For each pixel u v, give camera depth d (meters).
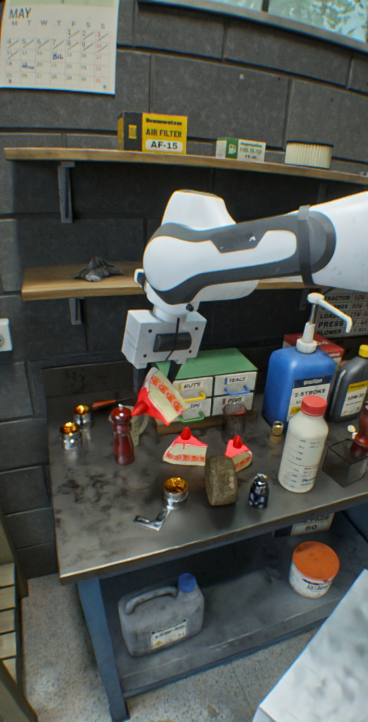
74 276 0.919
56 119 0.862
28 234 0.973
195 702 1.262
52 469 0.935
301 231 0.374
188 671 1.169
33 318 1.087
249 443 1.086
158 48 0.857
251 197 1.146
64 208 0.963
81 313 1.133
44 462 1.347
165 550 0.768
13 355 1.117
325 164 0.974
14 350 1.111
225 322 1.333
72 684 1.269
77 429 1.015
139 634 1.095
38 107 0.834
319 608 1.374
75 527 0.795
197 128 0.992
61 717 1.173
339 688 0.617
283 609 1.363
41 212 0.959
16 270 1.006
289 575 1.460
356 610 0.746
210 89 0.951
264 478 0.867
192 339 0.711
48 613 1.484
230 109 0.995
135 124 0.743
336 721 0.571
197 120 0.981
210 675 1.345
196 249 0.444
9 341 1.049
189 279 0.461
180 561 1.504
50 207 0.960
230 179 1.096
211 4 0.825
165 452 0.985
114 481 0.919
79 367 1.192
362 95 1.101
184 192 0.540
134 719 1.197
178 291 0.478
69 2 0.725
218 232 0.426
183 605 1.154
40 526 1.478
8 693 0.930
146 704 1.242
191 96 0.944
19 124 0.837
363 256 0.374
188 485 0.927
